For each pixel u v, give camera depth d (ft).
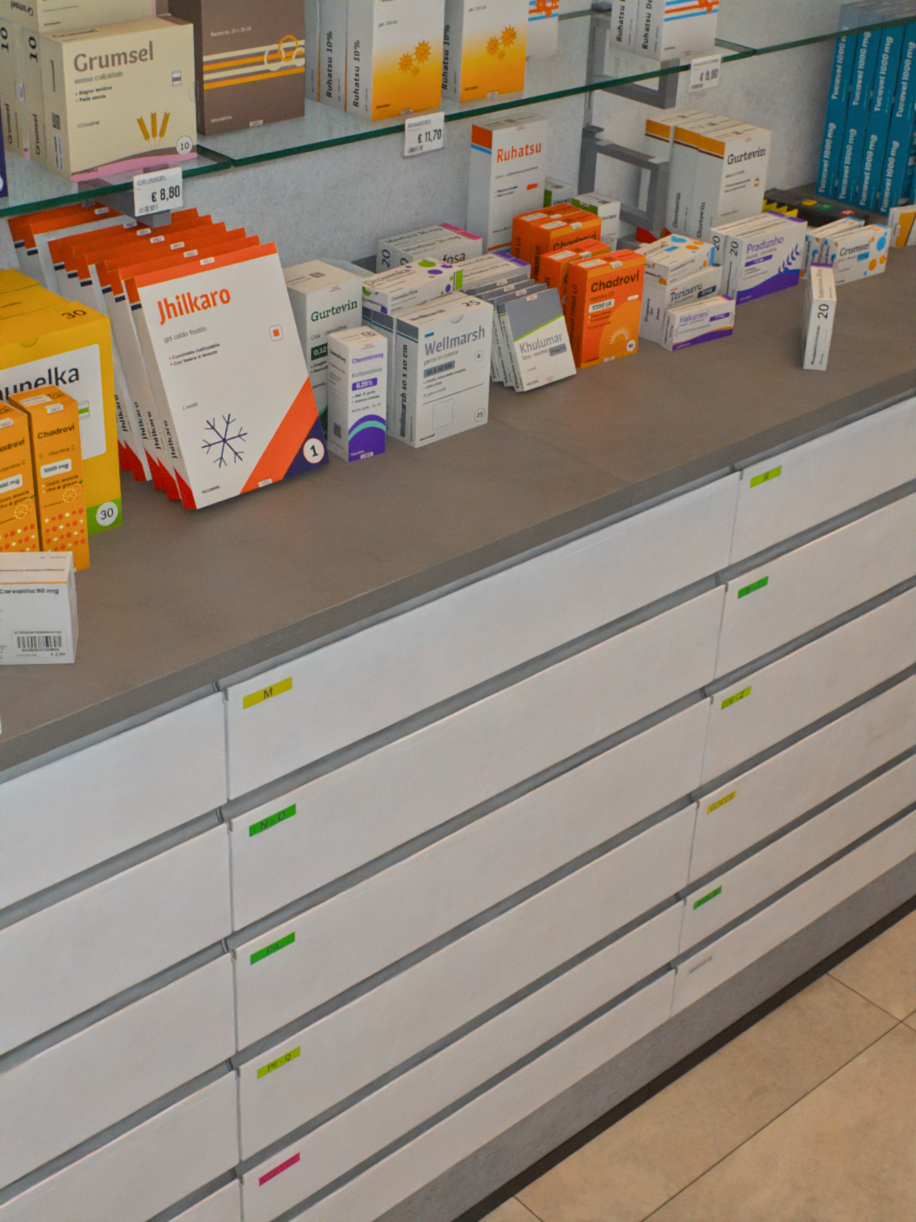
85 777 4.482
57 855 4.524
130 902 4.774
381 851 5.433
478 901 5.899
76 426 4.714
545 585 5.458
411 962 5.842
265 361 5.323
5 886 4.446
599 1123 7.245
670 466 5.614
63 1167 5.068
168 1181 5.371
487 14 5.525
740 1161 7.199
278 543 5.091
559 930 6.320
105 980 4.830
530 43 6.047
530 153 6.552
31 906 4.593
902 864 8.285
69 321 4.802
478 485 5.451
